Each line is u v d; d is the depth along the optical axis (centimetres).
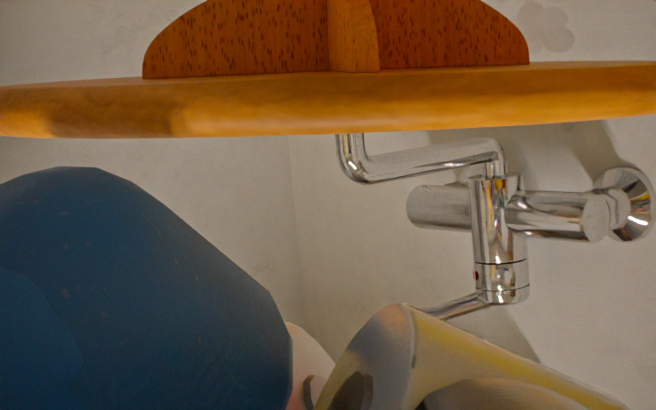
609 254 92.0
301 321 124.0
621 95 14.2
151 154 111.3
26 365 6.6
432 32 19.0
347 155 80.4
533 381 7.3
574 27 91.3
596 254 93.0
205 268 7.4
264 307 8.0
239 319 7.6
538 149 96.2
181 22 18.5
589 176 92.5
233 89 13.3
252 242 119.5
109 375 6.7
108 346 6.7
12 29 101.3
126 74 109.2
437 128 13.4
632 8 86.8
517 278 90.1
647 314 89.9
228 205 117.4
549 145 95.2
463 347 7.2
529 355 100.3
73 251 6.8
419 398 6.8
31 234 6.9
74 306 6.7
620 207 87.0
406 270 110.9
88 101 14.0
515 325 101.0
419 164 84.2
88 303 6.7
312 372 8.9
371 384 7.3
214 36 18.5
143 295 6.9
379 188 112.1
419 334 7.1
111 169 108.5
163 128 13.5
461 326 106.3
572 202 84.6
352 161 80.4
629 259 90.5
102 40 107.3
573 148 93.3
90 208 7.0
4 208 7.1
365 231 114.7
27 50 102.4
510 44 19.1
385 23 18.9
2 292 6.7
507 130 98.5
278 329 8.1
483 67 17.2
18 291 6.7
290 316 123.0
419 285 109.8
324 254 120.2
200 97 13.4
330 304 120.6
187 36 18.5
